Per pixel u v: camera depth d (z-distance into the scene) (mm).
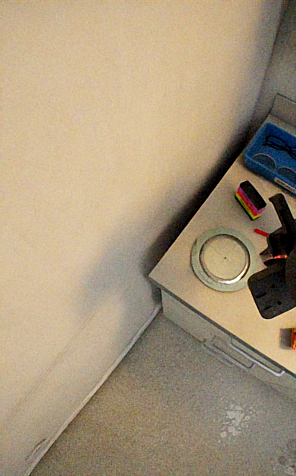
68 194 257
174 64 265
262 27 401
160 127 333
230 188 593
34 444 786
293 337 432
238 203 576
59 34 136
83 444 1083
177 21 216
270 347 448
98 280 456
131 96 244
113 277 514
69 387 729
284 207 289
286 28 484
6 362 316
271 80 617
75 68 166
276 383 878
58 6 124
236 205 574
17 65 127
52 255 291
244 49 396
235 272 509
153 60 232
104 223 359
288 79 580
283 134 621
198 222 561
